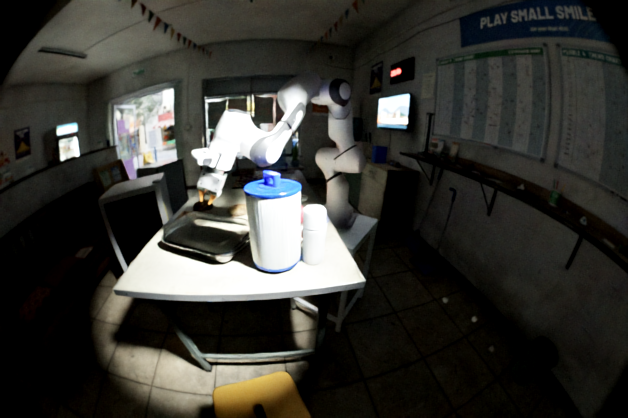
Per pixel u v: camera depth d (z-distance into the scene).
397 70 2.043
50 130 1.095
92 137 2.491
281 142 0.576
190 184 3.698
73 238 0.964
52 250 0.669
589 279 0.365
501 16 0.547
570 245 0.537
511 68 0.712
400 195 2.121
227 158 0.529
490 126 1.068
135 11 0.848
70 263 0.722
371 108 2.958
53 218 0.706
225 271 0.550
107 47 1.191
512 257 0.993
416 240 1.934
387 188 2.048
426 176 1.830
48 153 1.228
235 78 3.127
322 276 0.561
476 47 0.929
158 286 0.448
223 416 0.356
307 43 2.994
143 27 1.265
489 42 0.789
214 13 1.620
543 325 0.636
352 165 0.868
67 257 0.757
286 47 2.963
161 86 2.675
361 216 1.164
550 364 0.422
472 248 1.389
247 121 0.519
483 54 0.889
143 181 1.099
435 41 1.331
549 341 0.522
